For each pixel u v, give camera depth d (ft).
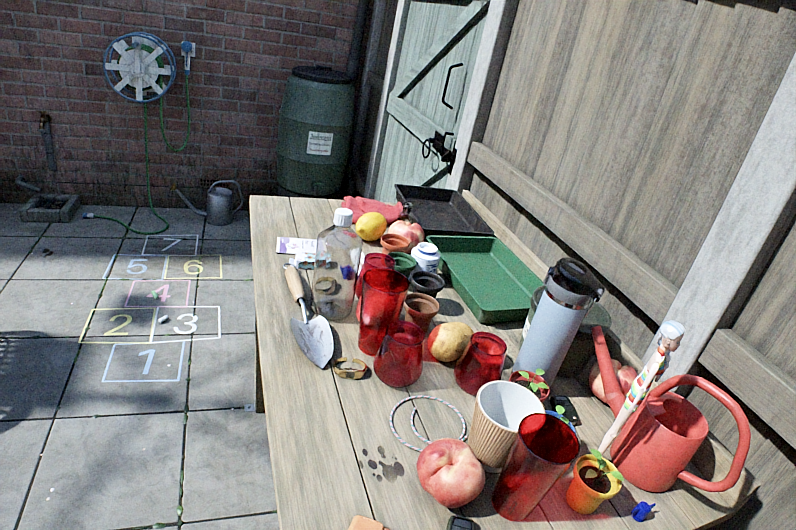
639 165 3.204
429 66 6.524
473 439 2.180
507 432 1.997
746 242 2.315
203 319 6.849
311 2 8.539
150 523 4.068
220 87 8.808
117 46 7.230
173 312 6.815
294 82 8.154
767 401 2.223
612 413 2.775
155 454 4.718
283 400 2.331
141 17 7.656
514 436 2.013
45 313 6.090
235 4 8.096
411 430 2.351
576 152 3.854
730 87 2.539
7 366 5.143
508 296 3.758
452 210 5.161
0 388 4.855
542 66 4.251
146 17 7.685
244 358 6.349
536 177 4.364
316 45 9.017
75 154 8.434
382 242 3.667
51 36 7.278
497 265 4.207
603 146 3.556
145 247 8.158
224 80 8.761
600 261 3.420
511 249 4.331
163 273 7.594
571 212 3.755
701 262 2.577
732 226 2.390
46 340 5.670
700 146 2.748
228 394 5.723
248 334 6.798
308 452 2.092
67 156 8.398
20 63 7.306
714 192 2.665
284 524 1.758
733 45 2.492
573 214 3.721
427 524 1.900
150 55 7.494
